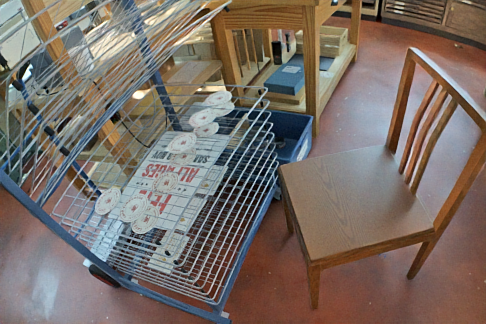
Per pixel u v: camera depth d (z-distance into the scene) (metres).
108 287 1.355
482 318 1.306
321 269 0.965
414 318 1.309
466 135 1.833
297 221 0.968
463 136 1.826
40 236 1.498
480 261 1.428
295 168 1.062
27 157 1.831
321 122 1.834
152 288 1.356
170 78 1.407
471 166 0.692
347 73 2.123
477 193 1.612
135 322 1.283
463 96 0.619
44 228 1.524
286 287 1.365
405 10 2.561
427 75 2.168
